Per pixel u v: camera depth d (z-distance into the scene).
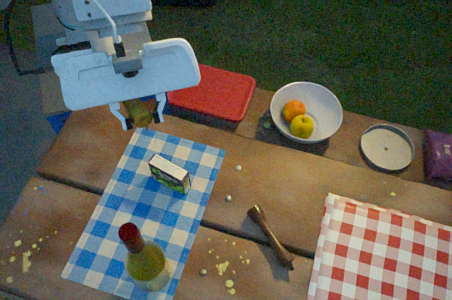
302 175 0.903
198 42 2.143
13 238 0.807
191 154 0.918
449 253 0.821
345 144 1.317
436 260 0.813
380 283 0.787
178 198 0.862
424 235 0.839
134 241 0.558
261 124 1.344
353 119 1.369
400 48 2.164
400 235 0.837
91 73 0.568
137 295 0.760
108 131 0.942
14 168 1.725
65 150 0.912
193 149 0.925
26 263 0.783
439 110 1.980
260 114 1.364
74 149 0.915
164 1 2.222
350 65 2.071
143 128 0.949
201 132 0.951
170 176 0.814
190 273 0.785
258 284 0.779
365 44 2.166
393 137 1.333
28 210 0.837
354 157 1.293
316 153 1.295
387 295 0.776
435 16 2.312
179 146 0.928
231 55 2.100
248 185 0.885
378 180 0.904
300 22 2.257
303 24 2.218
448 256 0.818
